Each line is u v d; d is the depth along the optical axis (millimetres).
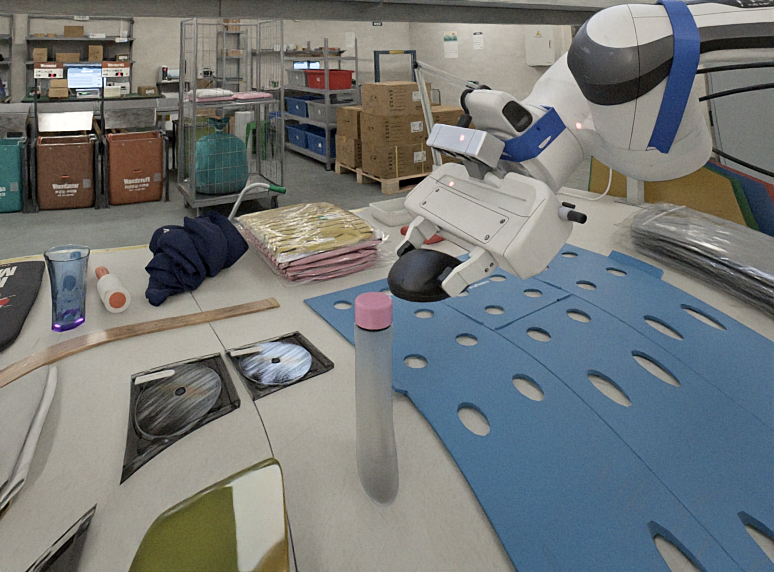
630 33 366
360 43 9258
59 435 632
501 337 763
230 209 4137
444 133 477
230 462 567
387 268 1108
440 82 8962
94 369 715
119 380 689
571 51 414
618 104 375
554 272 992
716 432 680
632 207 1387
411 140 4721
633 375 711
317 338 806
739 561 583
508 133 457
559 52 6777
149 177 4336
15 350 779
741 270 950
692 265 1018
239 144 4103
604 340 763
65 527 560
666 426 661
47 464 610
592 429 626
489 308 878
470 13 1127
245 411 624
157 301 910
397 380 665
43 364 733
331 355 750
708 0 366
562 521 547
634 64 354
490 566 518
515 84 7448
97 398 665
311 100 6155
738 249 994
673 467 624
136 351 753
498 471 563
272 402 638
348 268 1085
